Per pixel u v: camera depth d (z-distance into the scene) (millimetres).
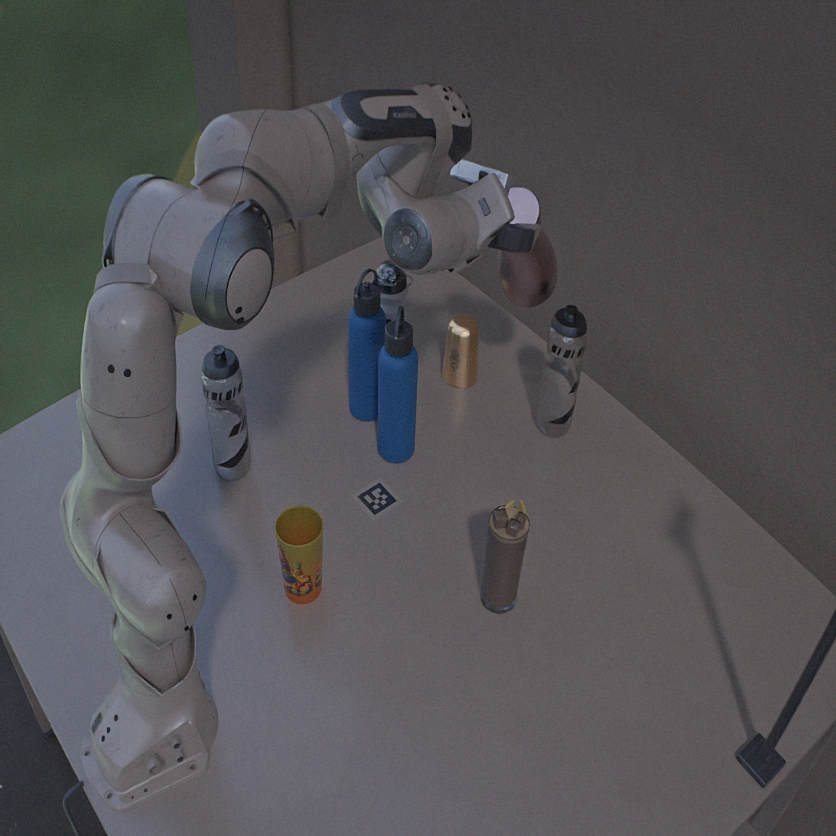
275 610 1469
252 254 847
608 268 1711
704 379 1625
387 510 1577
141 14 11458
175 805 1292
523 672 1388
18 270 11962
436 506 1578
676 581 1474
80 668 1425
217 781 1309
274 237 957
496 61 1692
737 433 1612
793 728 1316
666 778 1282
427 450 1655
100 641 1451
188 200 858
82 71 11406
